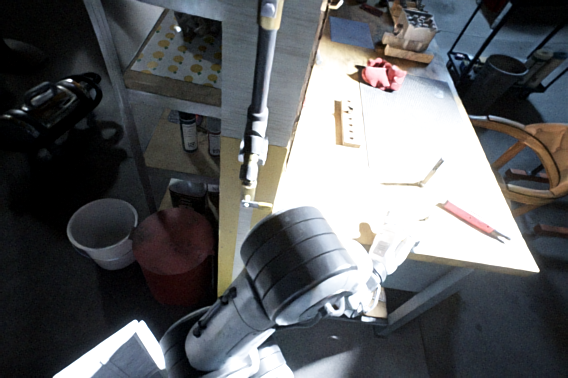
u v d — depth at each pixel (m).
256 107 0.450
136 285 1.583
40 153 1.947
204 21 1.273
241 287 0.367
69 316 1.459
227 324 0.389
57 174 1.880
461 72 3.200
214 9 0.837
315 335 1.586
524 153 2.787
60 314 1.459
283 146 0.578
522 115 3.144
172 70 1.141
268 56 0.392
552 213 2.396
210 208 1.776
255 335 0.384
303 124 1.127
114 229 1.701
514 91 3.398
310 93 1.243
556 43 4.151
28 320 1.434
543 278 2.035
